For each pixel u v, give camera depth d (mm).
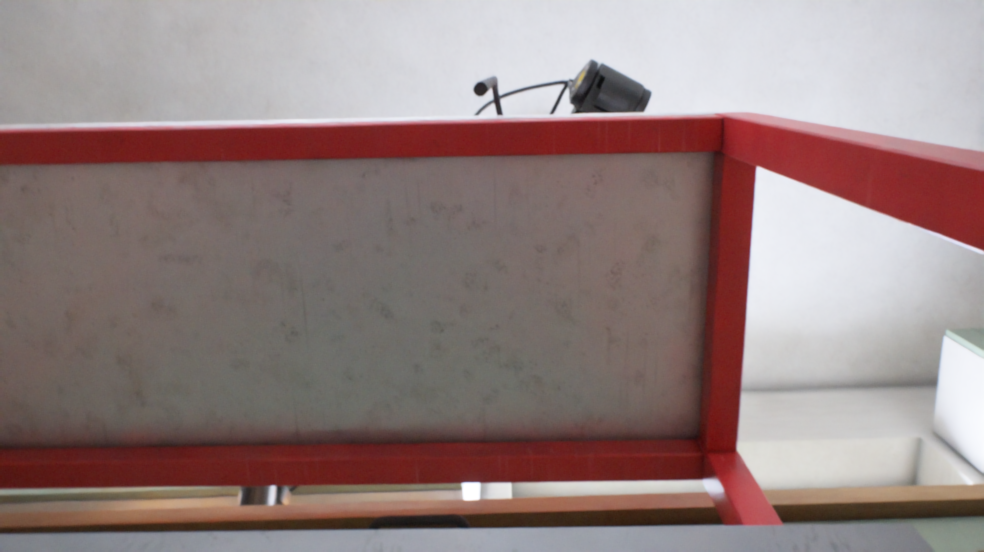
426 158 741
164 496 1420
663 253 764
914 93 2229
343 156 707
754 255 2363
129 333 793
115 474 797
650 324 784
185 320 788
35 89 2252
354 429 819
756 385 2478
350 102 2253
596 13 2179
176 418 818
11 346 798
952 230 339
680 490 2190
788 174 536
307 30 2200
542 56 2212
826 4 2166
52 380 808
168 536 192
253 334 792
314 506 845
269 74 2234
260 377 804
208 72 2234
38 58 2229
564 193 749
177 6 2186
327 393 808
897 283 2382
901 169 382
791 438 2157
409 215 757
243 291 779
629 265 768
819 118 2251
